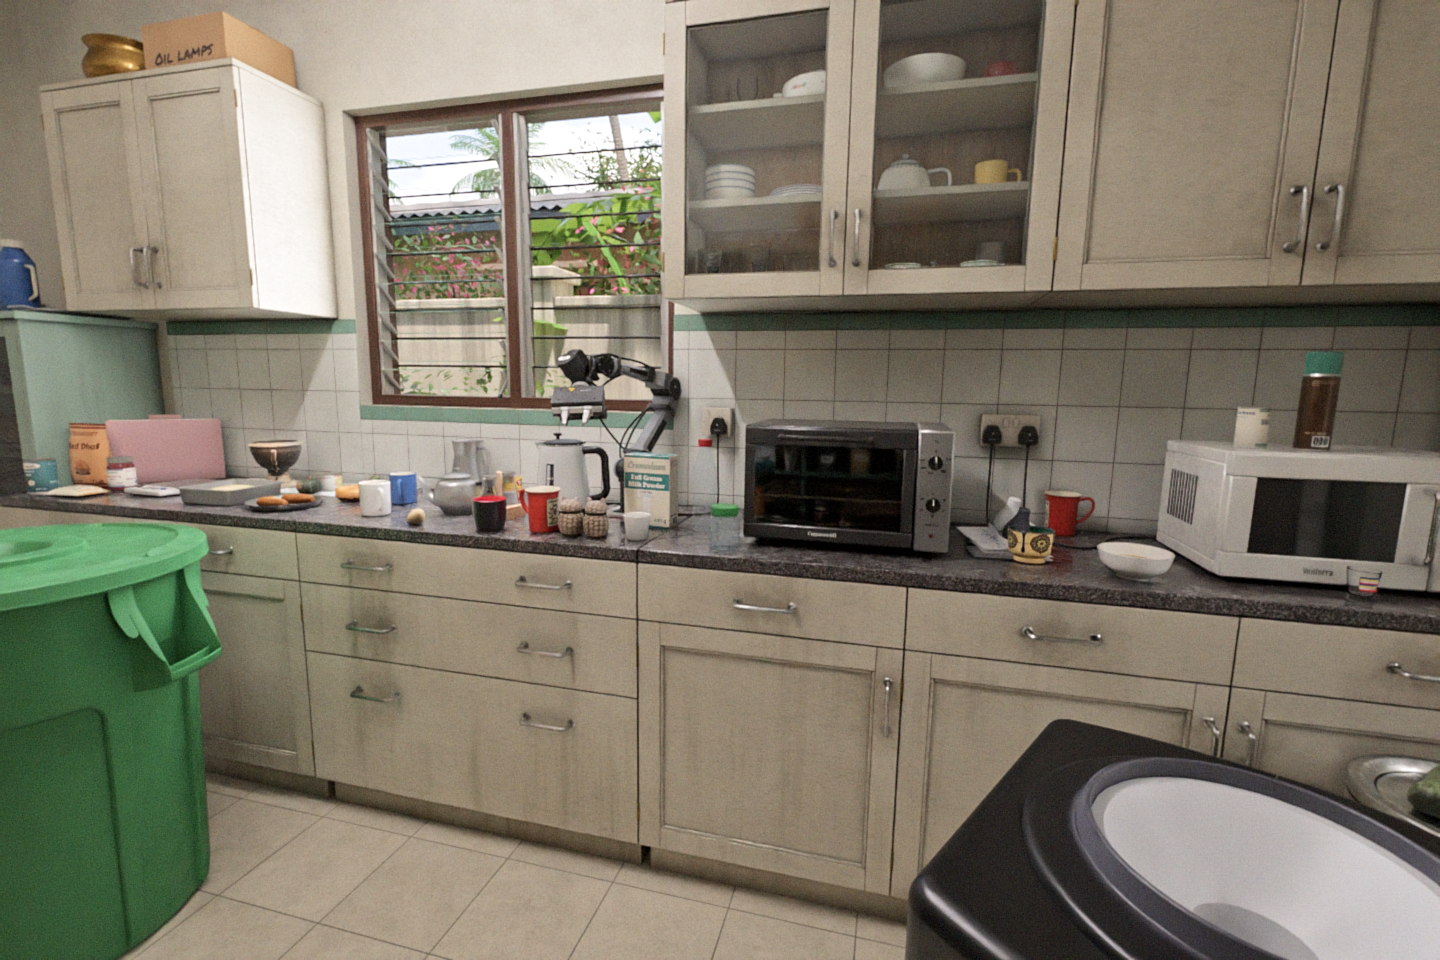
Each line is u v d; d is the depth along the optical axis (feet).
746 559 4.741
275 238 6.802
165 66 6.702
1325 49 4.149
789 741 4.876
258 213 6.610
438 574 5.461
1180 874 1.324
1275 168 4.320
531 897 5.172
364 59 7.085
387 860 5.548
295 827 5.939
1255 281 4.412
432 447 7.505
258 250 6.630
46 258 8.705
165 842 4.803
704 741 5.060
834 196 5.032
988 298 5.177
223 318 7.909
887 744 4.656
